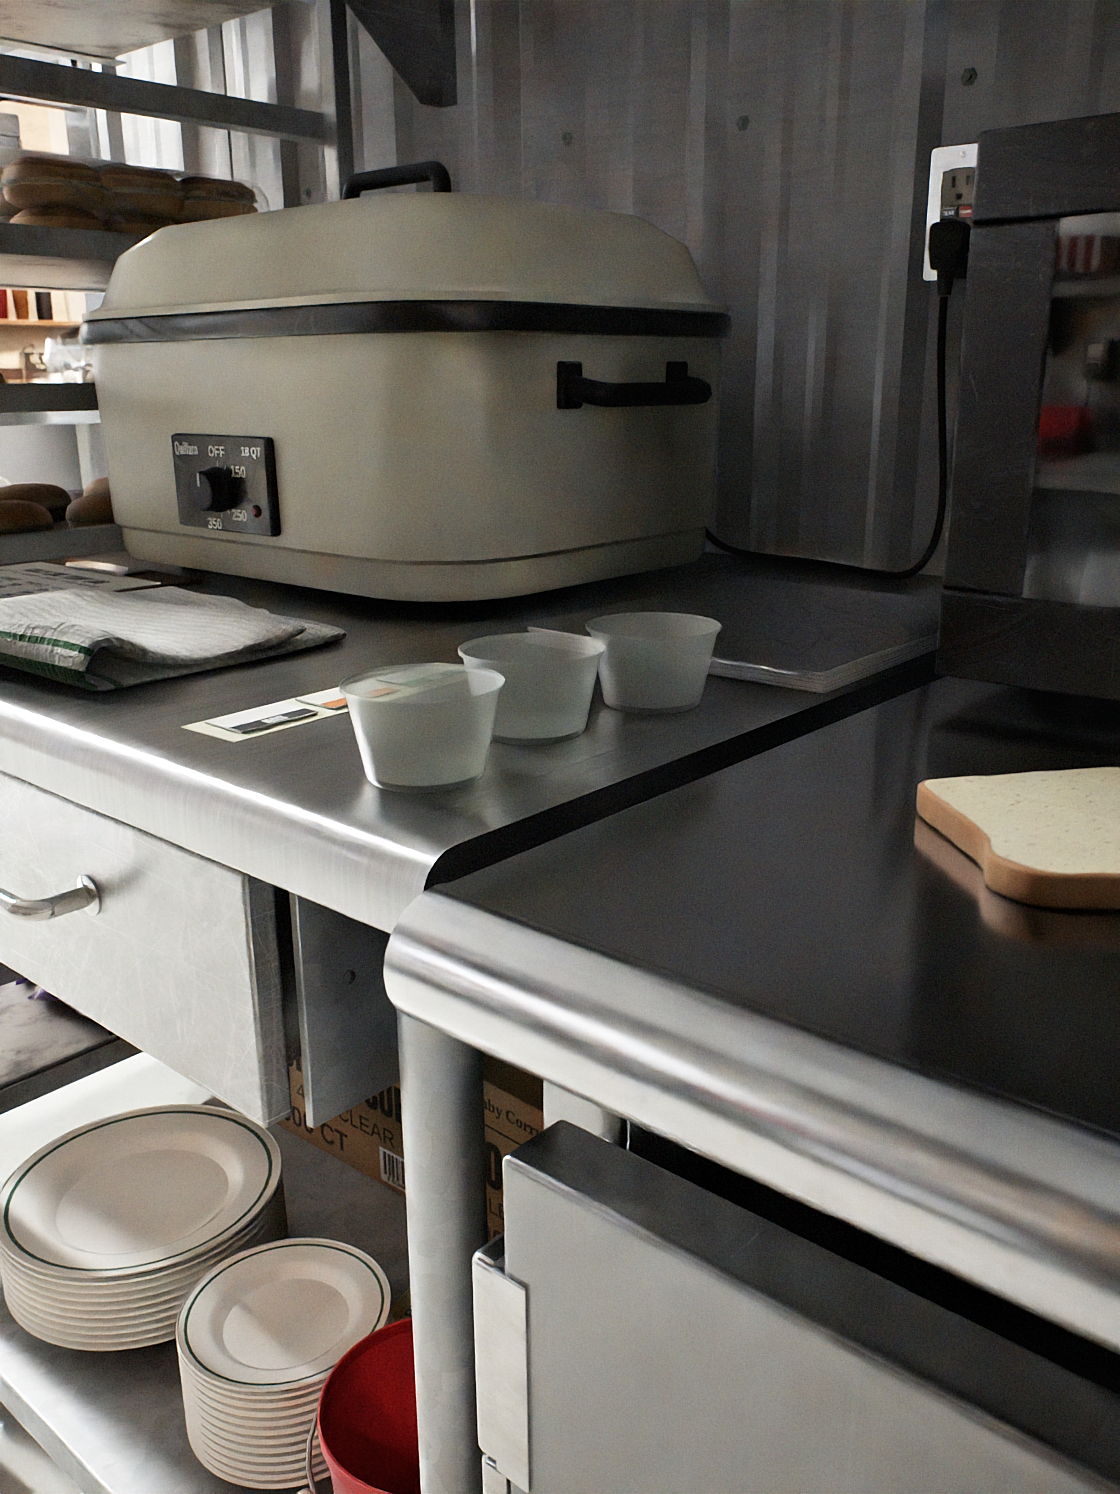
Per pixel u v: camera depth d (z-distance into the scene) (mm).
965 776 557
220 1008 618
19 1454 1309
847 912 418
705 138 1234
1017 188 599
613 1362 446
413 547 911
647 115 1287
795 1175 330
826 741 612
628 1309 434
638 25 1269
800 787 544
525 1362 478
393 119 1503
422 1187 604
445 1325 625
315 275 915
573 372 925
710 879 446
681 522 1078
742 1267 404
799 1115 327
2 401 1249
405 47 1389
